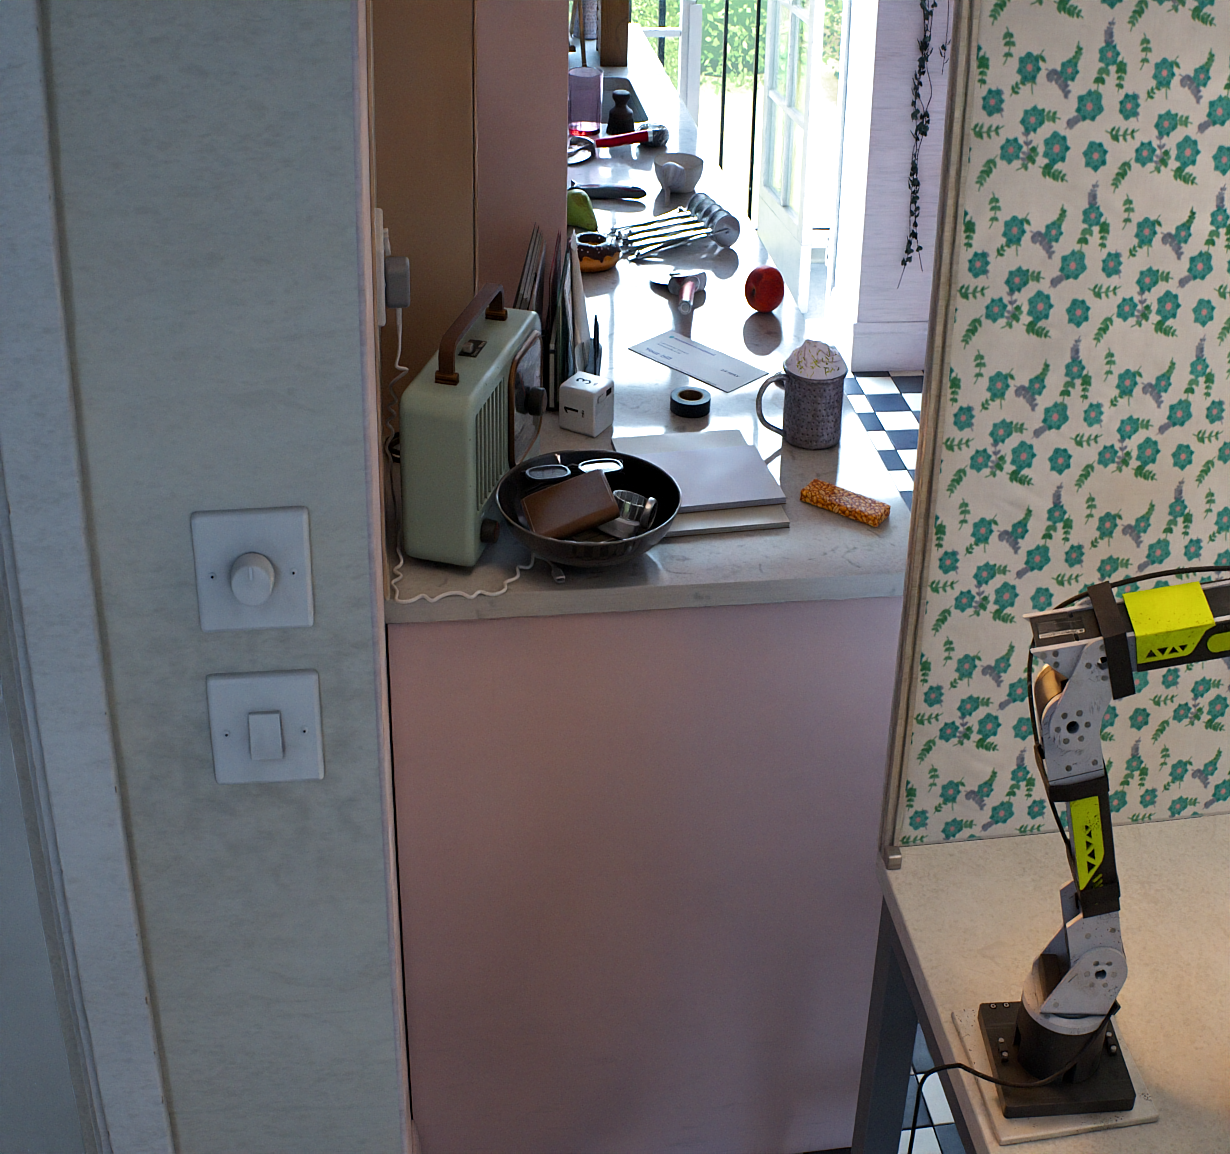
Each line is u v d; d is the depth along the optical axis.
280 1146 1.506
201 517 1.236
